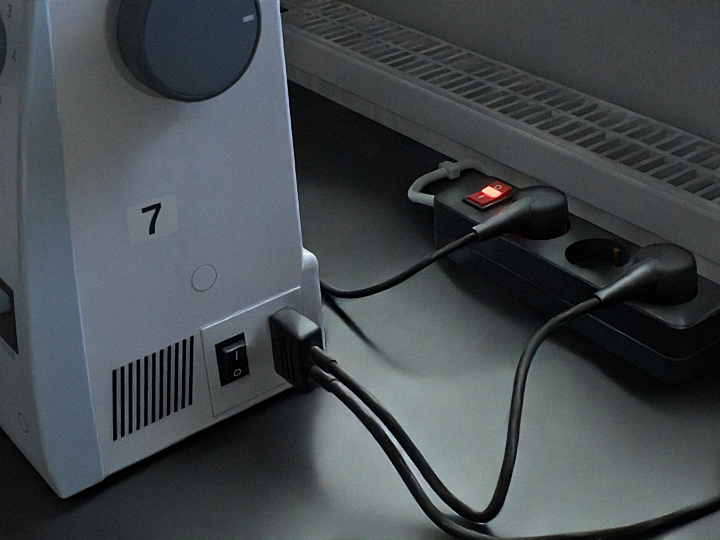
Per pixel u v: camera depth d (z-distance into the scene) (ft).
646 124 3.054
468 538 1.814
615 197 2.883
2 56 1.646
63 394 1.843
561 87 3.300
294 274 2.049
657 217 2.789
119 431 1.942
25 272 1.722
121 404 1.921
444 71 3.486
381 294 2.472
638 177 2.809
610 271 2.240
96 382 1.876
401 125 3.541
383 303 2.441
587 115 3.125
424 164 3.002
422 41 3.716
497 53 3.659
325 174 2.986
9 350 1.851
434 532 1.851
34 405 1.826
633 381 2.160
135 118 1.736
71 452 1.896
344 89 3.730
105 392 1.894
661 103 3.175
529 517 1.868
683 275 2.109
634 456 1.979
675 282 2.110
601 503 1.886
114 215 1.778
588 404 2.109
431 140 3.450
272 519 1.899
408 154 3.059
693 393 2.118
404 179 2.934
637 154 2.904
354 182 2.937
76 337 1.817
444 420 2.094
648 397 2.116
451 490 1.934
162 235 1.844
